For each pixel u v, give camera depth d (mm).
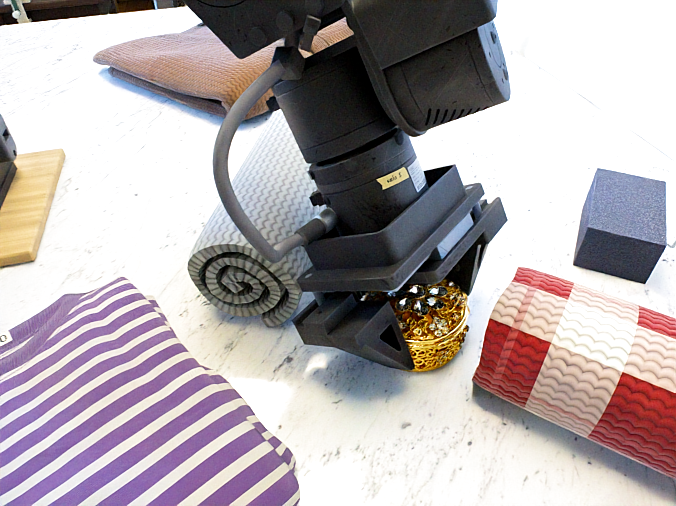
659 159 479
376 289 243
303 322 271
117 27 803
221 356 317
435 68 213
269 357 316
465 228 286
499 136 517
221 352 319
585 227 359
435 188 270
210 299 327
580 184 450
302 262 310
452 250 272
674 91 462
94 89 624
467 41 204
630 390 228
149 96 605
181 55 568
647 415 226
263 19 214
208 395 269
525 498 248
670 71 462
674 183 449
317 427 279
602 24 532
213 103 556
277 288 307
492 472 259
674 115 466
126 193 453
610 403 233
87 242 403
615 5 510
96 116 569
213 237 297
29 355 302
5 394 280
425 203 263
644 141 505
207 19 221
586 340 238
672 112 468
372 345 259
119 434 254
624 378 229
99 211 434
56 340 308
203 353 319
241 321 338
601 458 263
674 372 223
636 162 476
